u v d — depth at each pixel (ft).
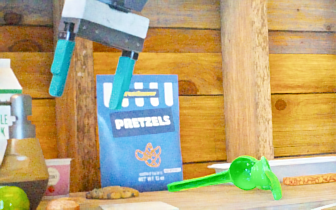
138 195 4.269
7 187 3.065
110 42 3.293
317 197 3.777
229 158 5.917
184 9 5.850
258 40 5.619
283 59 6.304
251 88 5.609
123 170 4.527
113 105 3.429
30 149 3.409
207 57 5.932
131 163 4.560
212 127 5.923
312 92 6.439
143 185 4.600
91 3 3.186
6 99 3.845
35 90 5.188
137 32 3.394
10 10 5.119
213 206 3.551
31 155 3.402
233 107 5.845
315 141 6.428
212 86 5.941
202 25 5.925
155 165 4.637
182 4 5.843
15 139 3.398
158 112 4.781
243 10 5.689
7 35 5.100
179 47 5.809
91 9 3.190
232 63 5.845
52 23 5.281
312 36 6.472
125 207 3.591
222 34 5.975
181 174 4.795
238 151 5.793
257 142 5.566
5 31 5.093
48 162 4.244
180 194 4.353
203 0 5.942
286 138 6.278
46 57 5.245
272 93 6.269
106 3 3.250
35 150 3.430
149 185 4.623
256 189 4.496
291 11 6.374
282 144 6.254
